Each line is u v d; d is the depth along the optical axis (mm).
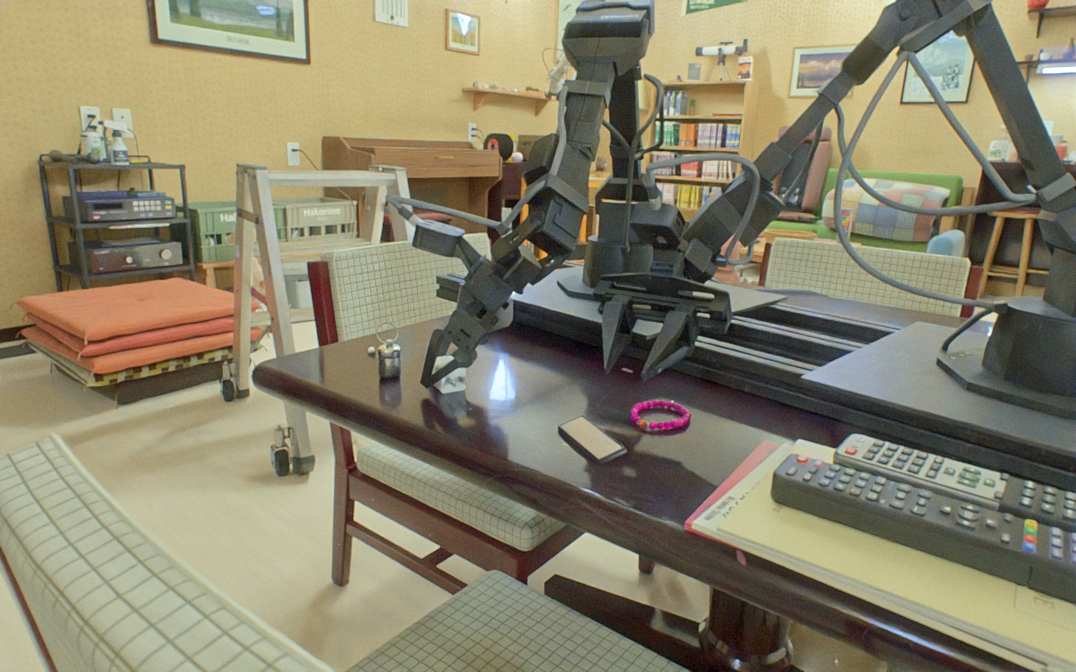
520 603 806
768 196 750
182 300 2296
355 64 3726
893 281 689
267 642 261
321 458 1825
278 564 1364
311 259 1798
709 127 5201
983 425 586
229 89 3209
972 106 4338
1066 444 553
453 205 4269
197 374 2292
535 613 789
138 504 1562
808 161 818
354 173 1909
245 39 3210
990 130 4301
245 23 3197
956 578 417
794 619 441
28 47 2588
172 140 3049
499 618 775
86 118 2766
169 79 2993
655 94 5459
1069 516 440
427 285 1347
